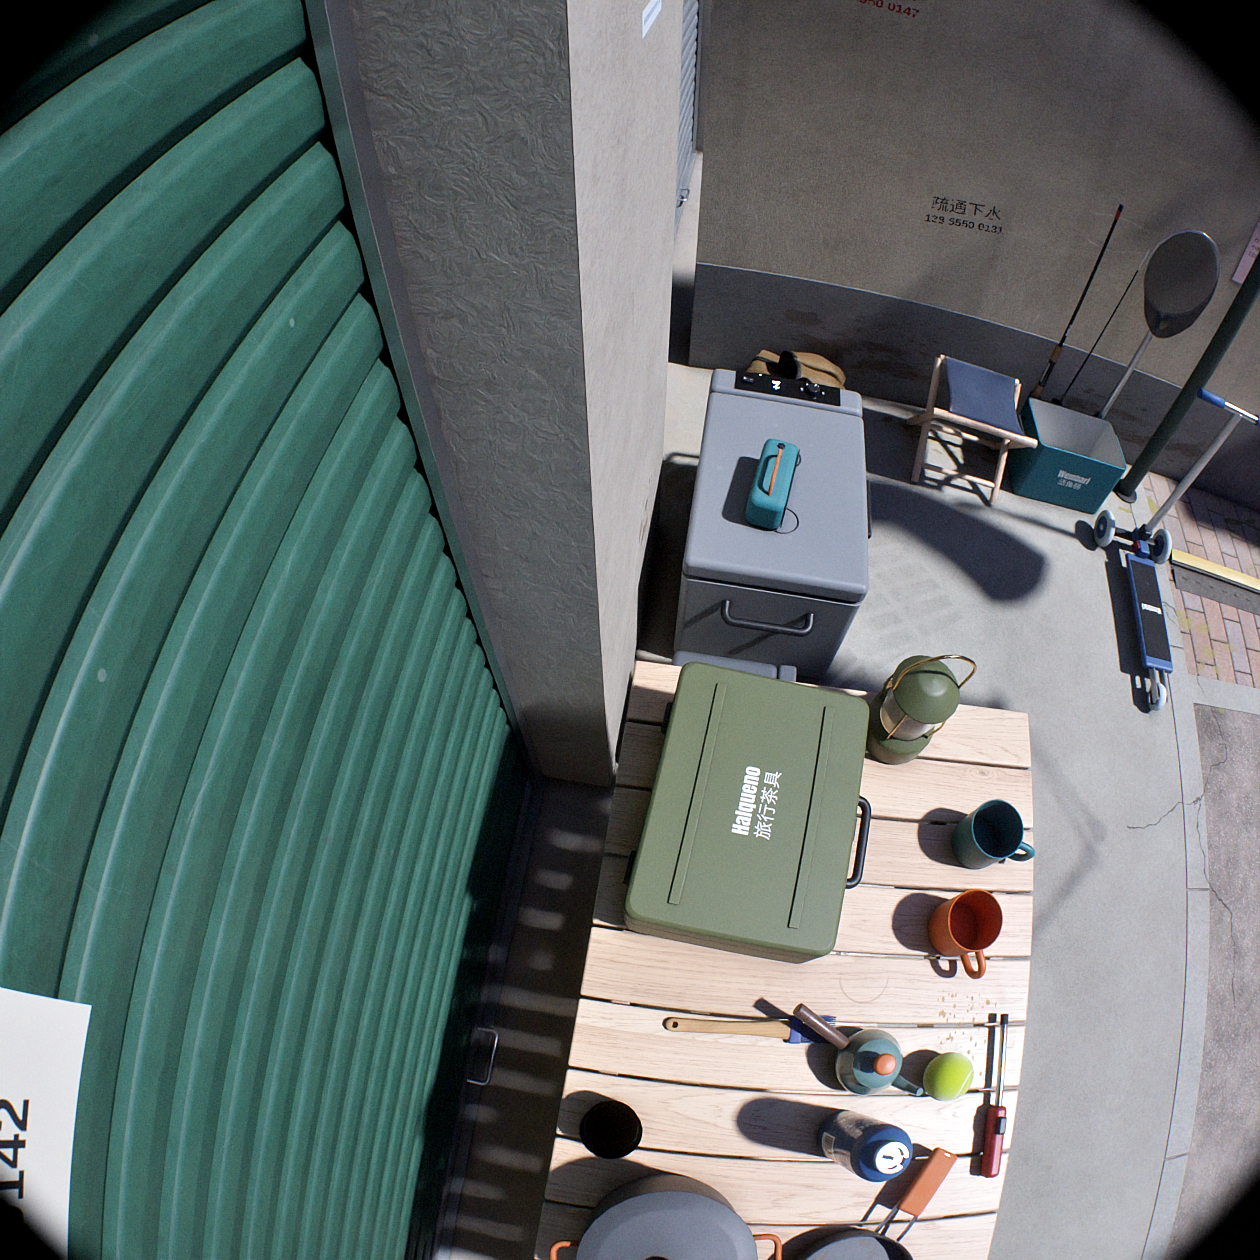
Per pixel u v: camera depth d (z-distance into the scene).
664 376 1.481
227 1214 0.418
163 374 0.328
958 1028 0.795
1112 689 1.779
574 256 0.526
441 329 0.612
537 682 1.242
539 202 0.484
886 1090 0.763
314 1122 0.612
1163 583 1.948
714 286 2.028
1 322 0.209
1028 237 1.596
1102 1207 1.107
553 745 1.500
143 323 0.310
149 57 0.218
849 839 0.803
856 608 1.494
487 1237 1.185
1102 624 1.878
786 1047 0.798
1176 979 1.379
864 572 1.451
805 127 1.503
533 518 0.845
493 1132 1.309
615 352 0.789
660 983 0.841
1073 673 1.804
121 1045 0.330
